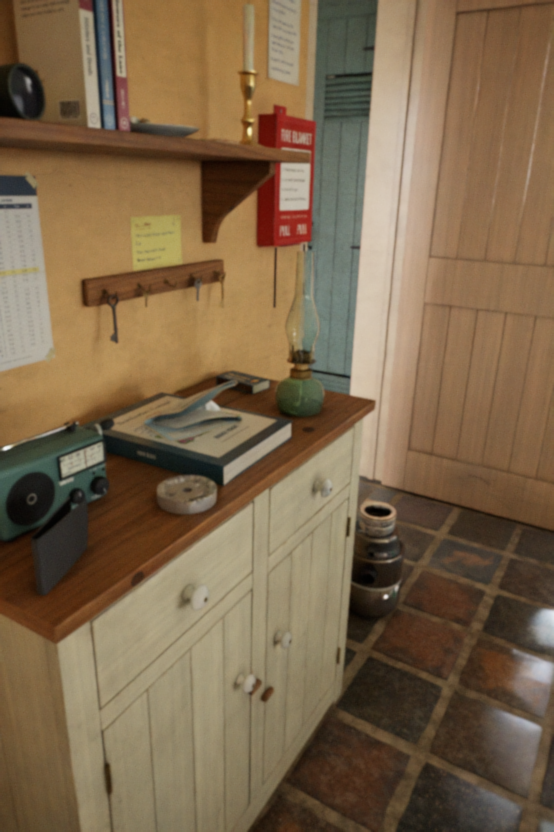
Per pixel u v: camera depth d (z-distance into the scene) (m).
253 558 1.062
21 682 0.761
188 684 0.958
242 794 1.231
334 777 1.441
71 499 0.856
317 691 1.501
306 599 1.314
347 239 3.080
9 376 1.013
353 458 1.383
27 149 0.957
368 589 1.914
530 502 2.505
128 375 1.256
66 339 1.099
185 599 0.894
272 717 1.285
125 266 1.187
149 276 1.223
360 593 1.931
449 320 2.468
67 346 1.104
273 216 1.513
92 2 0.825
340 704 1.644
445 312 2.466
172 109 1.209
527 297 2.282
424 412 2.640
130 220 1.173
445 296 2.437
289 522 1.158
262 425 1.122
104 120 0.873
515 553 2.347
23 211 0.972
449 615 1.996
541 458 2.441
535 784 1.438
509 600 2.077
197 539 0.858
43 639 0.702
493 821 1.350
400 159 2.404
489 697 1.681
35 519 0.821
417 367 2.598
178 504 0.876
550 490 2.449
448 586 2.142
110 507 0.897
